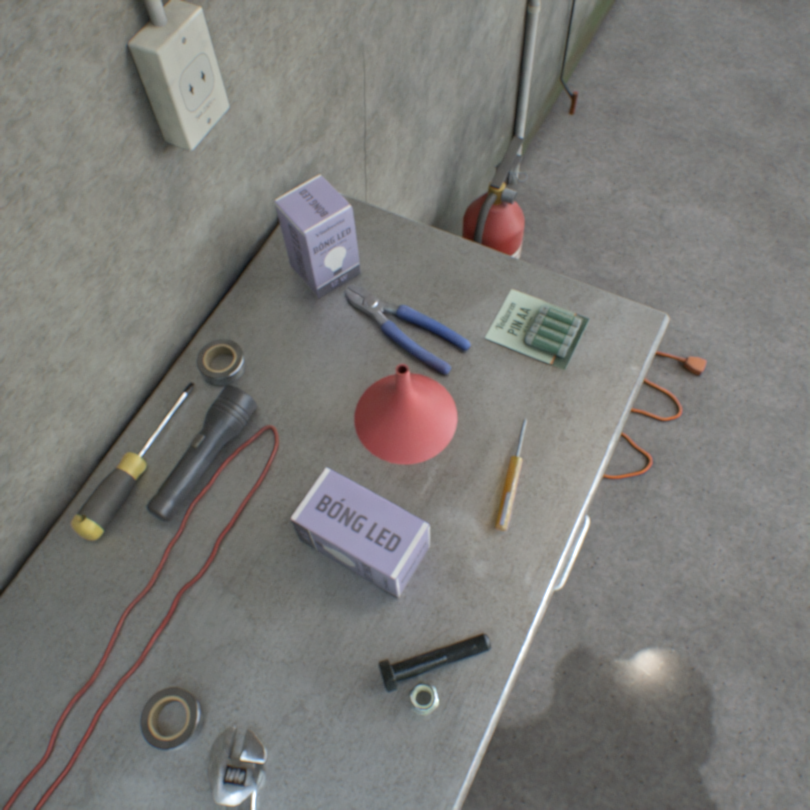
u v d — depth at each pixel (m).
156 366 0.966
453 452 0.906
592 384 0.943
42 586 0.846
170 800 0.744
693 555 1.678
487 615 0.817
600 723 1.527
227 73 0.866
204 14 0.795
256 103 0.939
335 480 0.822
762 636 1.595
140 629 0.821
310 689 0.788
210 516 0.878
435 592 0.830
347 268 1.003
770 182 2.165
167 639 0.815
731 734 1.511
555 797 1.469
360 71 1.146
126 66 0.726
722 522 1.711
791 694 1.541
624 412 0.924
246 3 0.848
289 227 0.939
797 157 2.206
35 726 0.779
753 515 1.716
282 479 0.896
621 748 1.505
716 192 2.154
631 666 1.575
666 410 1.843
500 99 1.828
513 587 0.830
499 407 0.932
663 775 1.481
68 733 0.775
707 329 1.946
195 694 0.789
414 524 0.796
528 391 0.941
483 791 1.477
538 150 2.248
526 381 0.947
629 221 2.115
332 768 0.753
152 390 0.979
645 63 2.406
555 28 2.019
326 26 1.014
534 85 2.052
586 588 1.652
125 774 0.756
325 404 0.941
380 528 0.795
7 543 0.840
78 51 0.669
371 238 1.059
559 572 0.840
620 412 0.924
